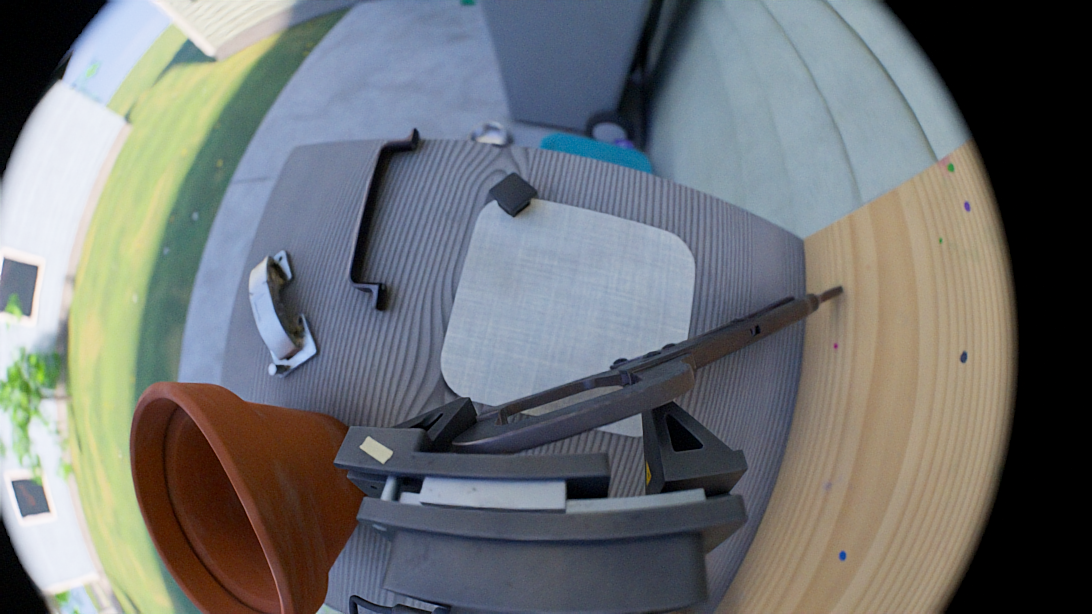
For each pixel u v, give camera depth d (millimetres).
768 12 162
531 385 215
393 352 229
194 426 139
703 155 533
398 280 232
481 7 552
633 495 204
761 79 256
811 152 200
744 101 330
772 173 294
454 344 222
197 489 145
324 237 243
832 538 102
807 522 133
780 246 201
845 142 135
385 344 230
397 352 229
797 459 170
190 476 141
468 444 98
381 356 230
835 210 181
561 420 93
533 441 93
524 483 80
